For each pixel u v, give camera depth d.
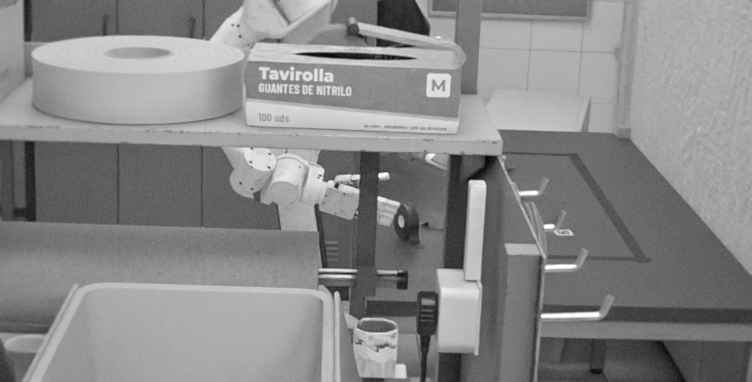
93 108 1.560
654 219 3.510
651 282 3.036
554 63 5.451
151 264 1.694
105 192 5.024
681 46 3.778
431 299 1.540
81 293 1.612
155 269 1.692
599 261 3.165
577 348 4.823
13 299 1.687
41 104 1.608
